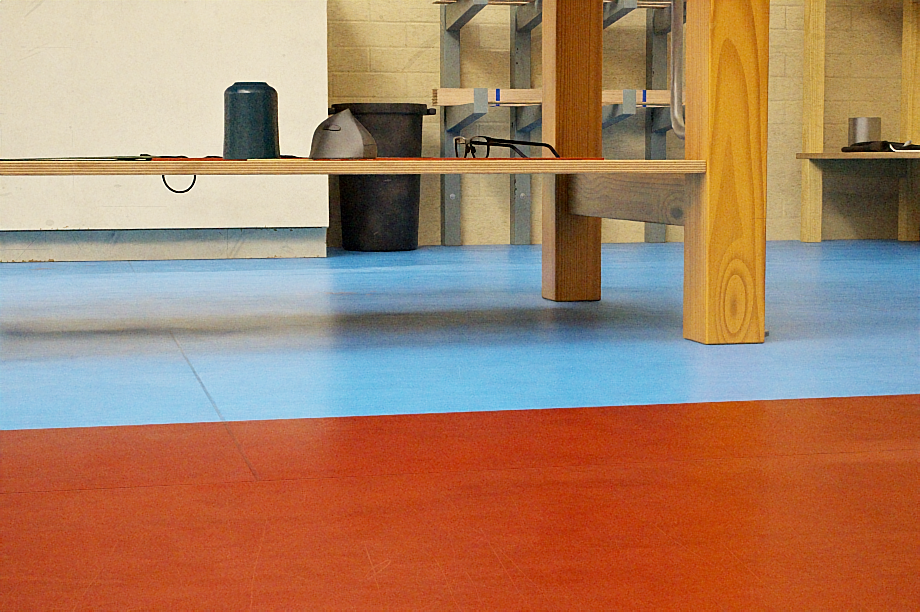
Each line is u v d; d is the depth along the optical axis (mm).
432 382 1876
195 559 1044
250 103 2165
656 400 1732
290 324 2543
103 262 4108
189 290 3214
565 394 1778
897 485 1278
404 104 4522
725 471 1336
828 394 1774
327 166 2103
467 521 1153
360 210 4561
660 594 958
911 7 5054
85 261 4150
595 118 2930
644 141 5047
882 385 1845
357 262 4091
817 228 5044
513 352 2167
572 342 2285
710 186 2227
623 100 4594
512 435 1513
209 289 3239
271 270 3797
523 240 4919
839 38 5173
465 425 1571
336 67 4797
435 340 2314
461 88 4893
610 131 5017
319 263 4054
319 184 4218
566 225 2935
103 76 4063
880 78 5219
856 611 921
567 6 2899
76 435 1517
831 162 5043
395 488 1269
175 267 3910
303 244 4282
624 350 2188
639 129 5039
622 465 1363
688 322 2307
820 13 4983
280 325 2528
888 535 1108
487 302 2932
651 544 1083
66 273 3707
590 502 1216
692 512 1181
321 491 1258
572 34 2906
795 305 2861
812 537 1102
